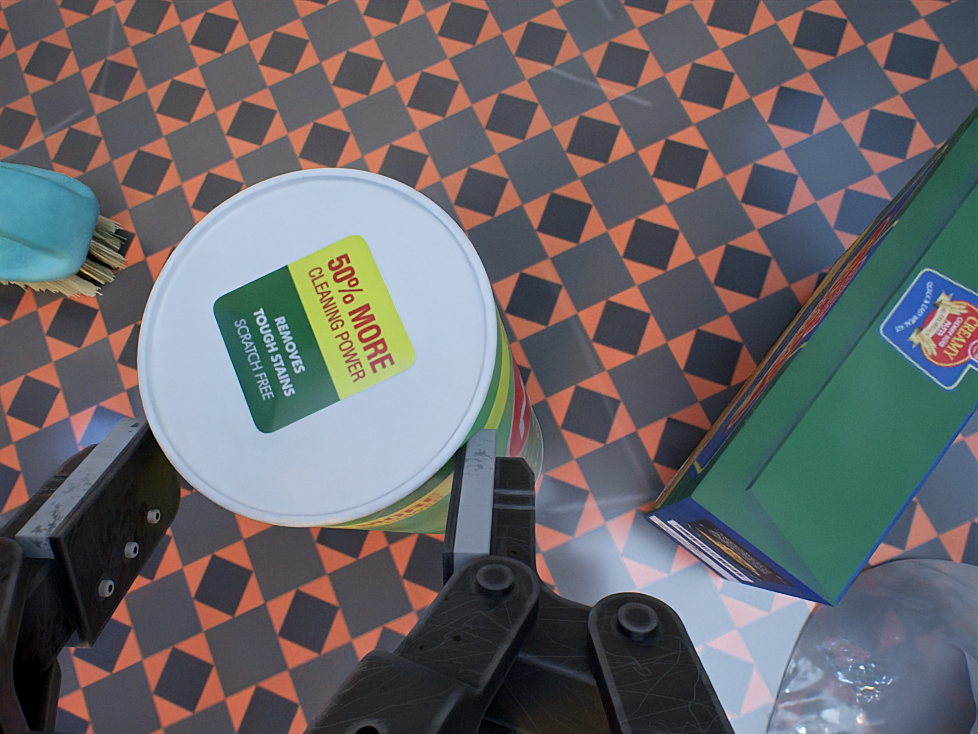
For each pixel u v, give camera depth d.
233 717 0.298
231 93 0.363
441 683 0.084
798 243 0.315
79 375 0.339
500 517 0.125
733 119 0.331
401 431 0.136
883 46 0.330
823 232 0.315
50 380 0.340
